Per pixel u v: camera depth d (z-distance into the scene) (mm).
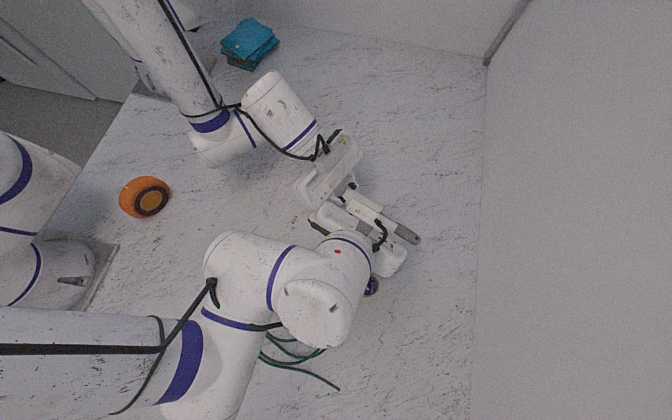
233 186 729
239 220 695
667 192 296
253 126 551
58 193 525
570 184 430
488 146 740
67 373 188
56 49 1457
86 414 205
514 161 600
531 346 433
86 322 214
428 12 798
